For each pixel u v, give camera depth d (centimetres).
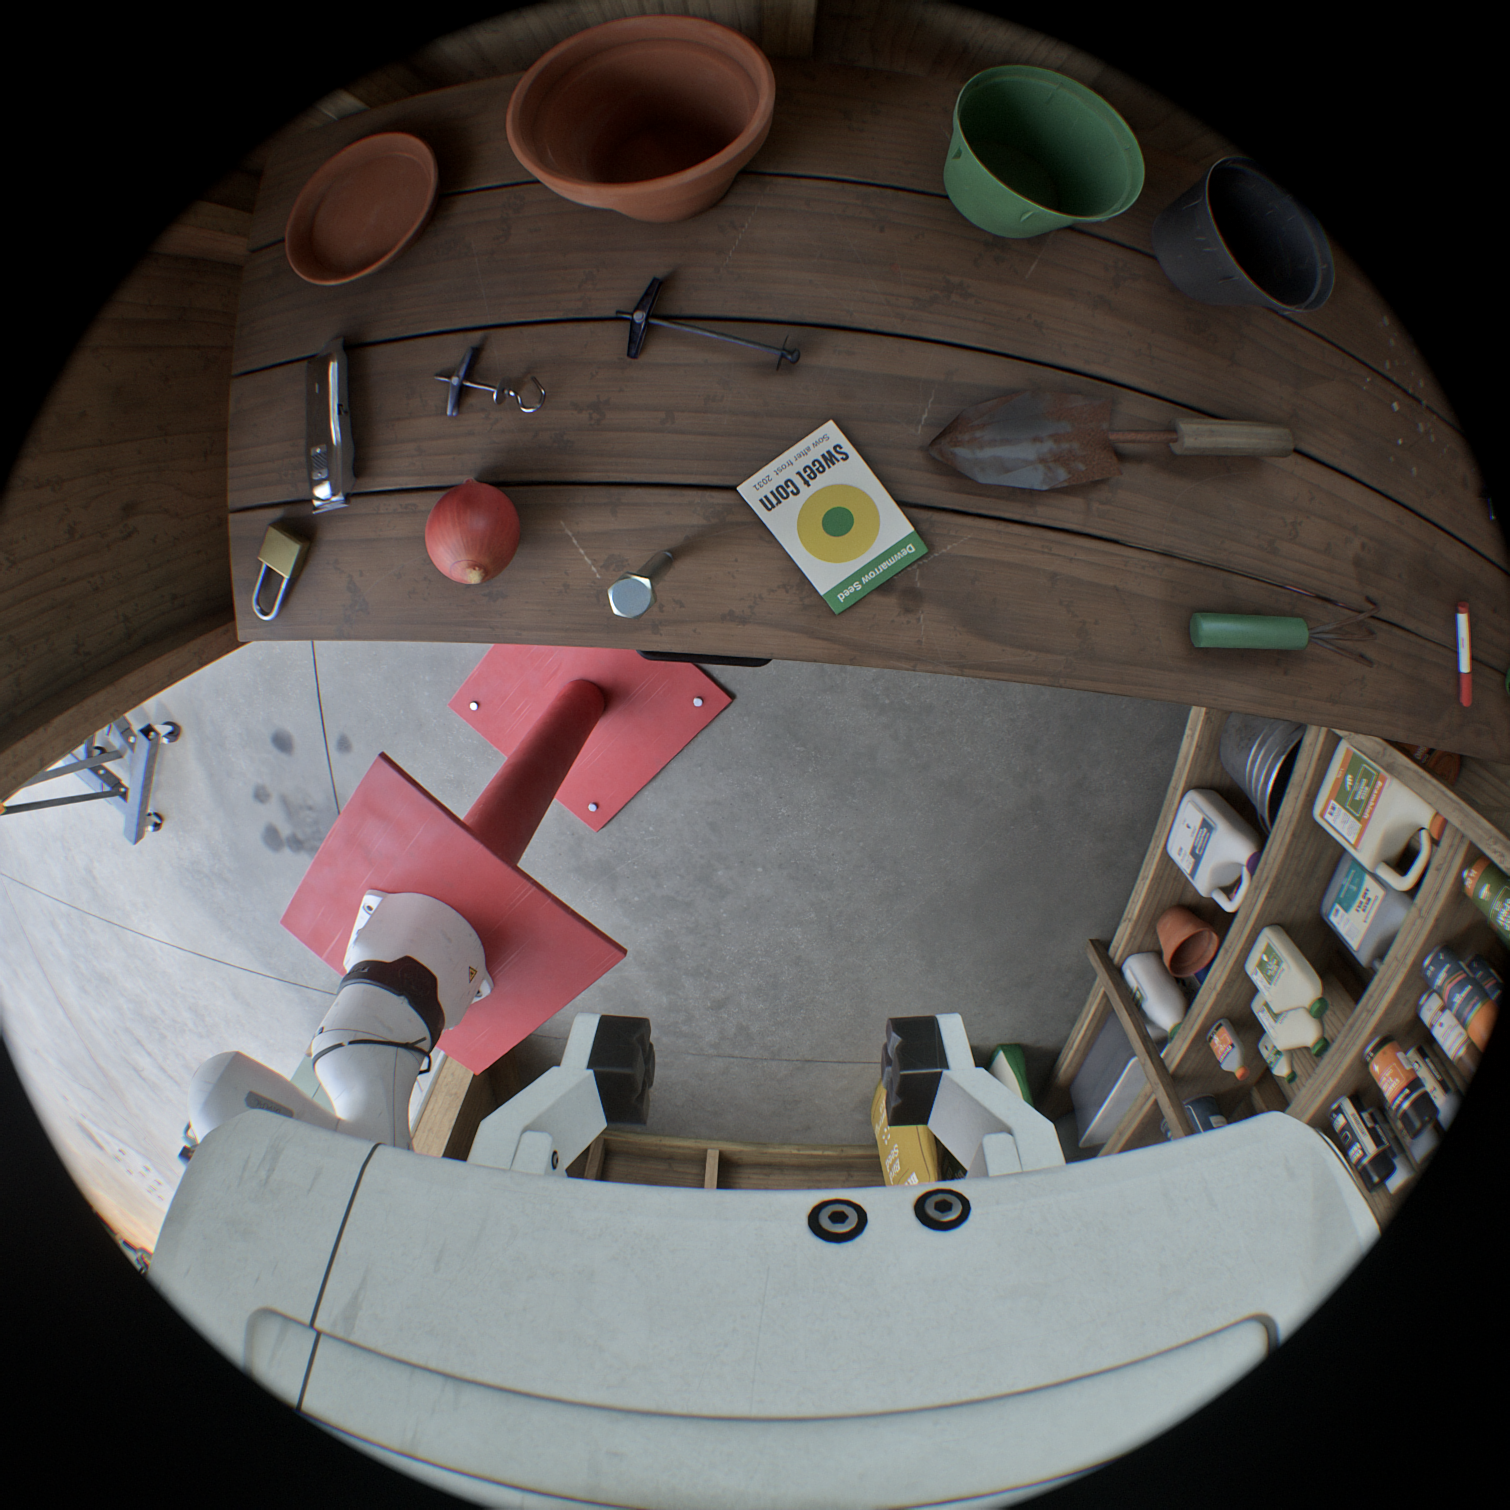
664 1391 5.8
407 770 158.4
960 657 53.8
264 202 35.6
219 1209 7.0
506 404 46.2
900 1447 5.1
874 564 50.5
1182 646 52.3
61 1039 251.0
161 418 53.8
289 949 187.2
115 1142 308.3
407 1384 5.4
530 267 41.5
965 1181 8.8
